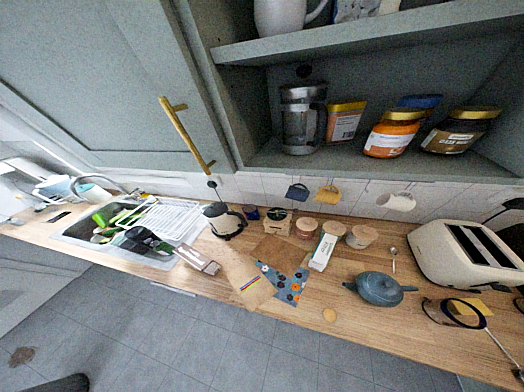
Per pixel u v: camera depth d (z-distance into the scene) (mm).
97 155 434
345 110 338
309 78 381
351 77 361
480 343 426
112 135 358
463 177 254
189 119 266
